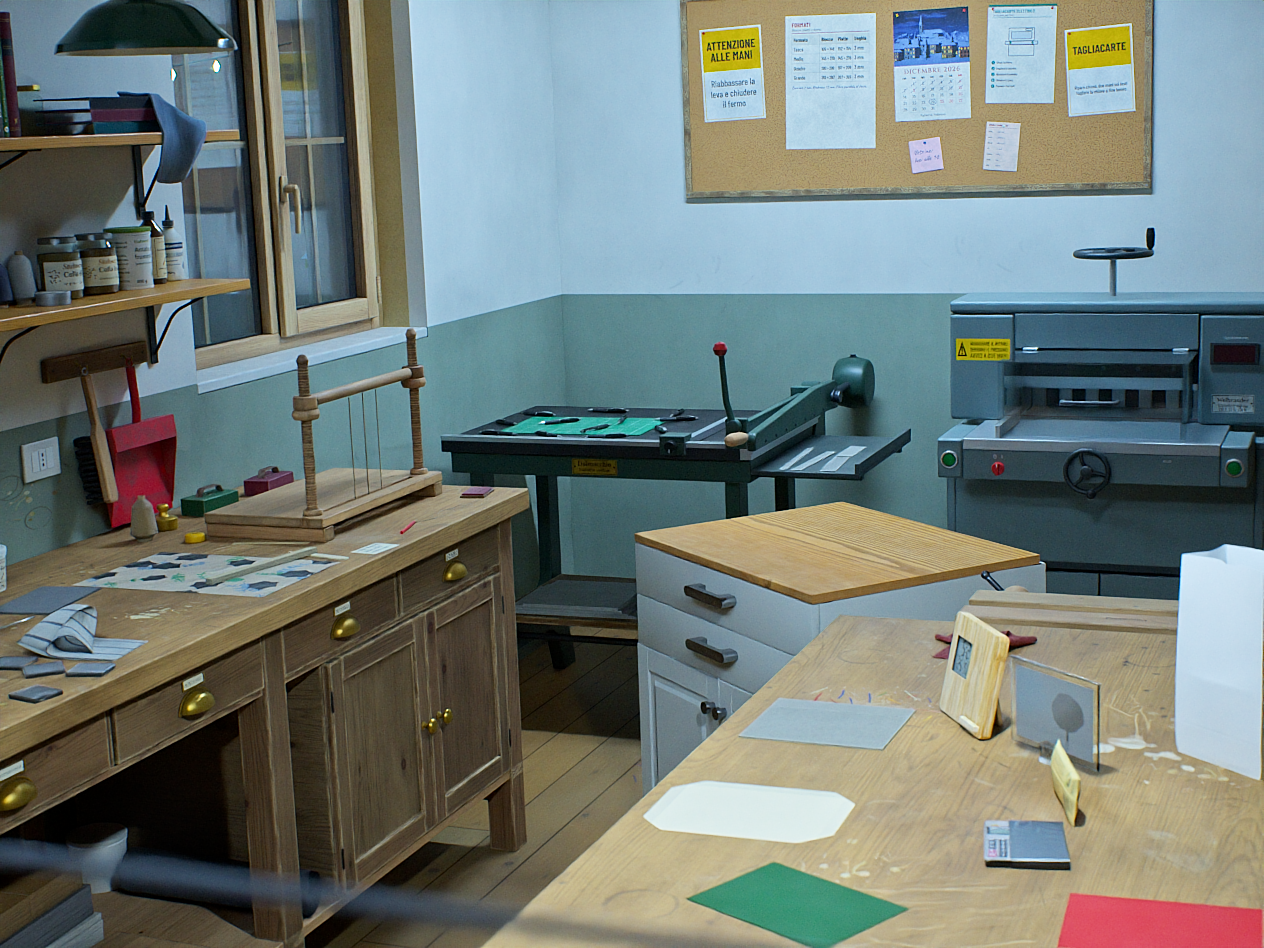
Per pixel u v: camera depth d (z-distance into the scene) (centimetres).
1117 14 581.3
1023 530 534.5
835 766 266.5
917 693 298.2
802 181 626.6
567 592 587.7
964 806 249.5
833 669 312.6
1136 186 587.9
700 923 216.5
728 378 649.8
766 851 236.8
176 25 352.5
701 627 441.4
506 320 626.1
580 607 570.5
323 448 521.7
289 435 505.4
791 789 257.9
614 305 660.1
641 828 246.1
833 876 228.3
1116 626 368.2
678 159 642.1
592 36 645.2
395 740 417.4
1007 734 277.2
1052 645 321.6
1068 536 530.2
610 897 224.7
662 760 465.7
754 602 419.5
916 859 232.5
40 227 410.4
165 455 449.2
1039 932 210.8
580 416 601.1
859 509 483.3
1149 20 577.7
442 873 463.6
